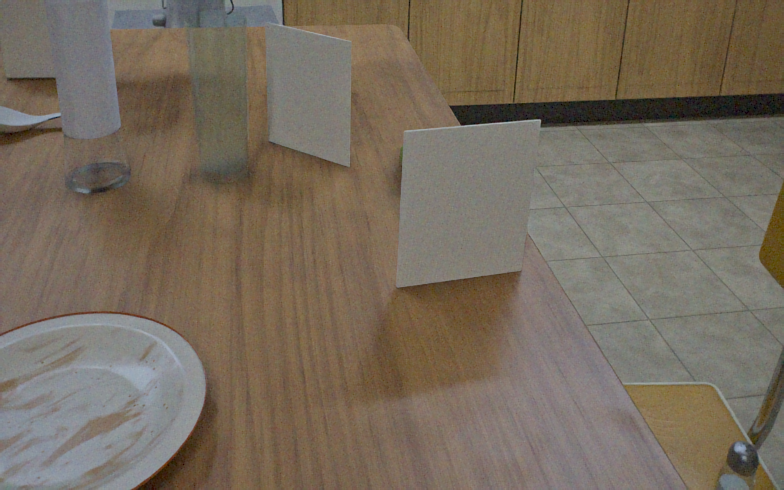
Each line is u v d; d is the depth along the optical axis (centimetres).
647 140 313.9
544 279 71.3
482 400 57.1
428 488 49.9
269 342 62.1
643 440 54.2
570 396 57.8
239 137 96.8
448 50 298.1
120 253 72.8
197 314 65.0
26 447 50.9
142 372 57.2
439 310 66.6
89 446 51.2
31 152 91.1
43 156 90.2
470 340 63.2
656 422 98.7
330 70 87.7
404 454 52.3
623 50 311.4
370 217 80.3
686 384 106.4
